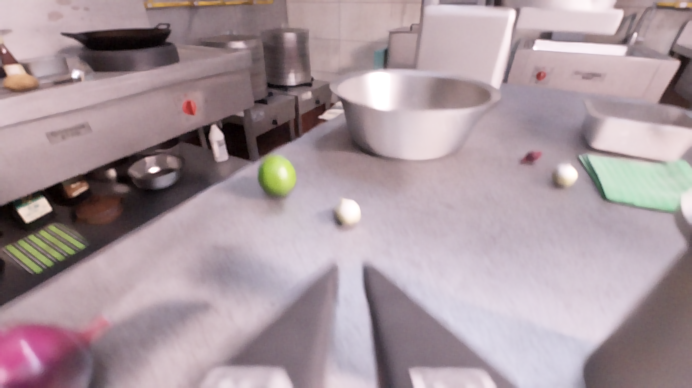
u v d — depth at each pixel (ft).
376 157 1.725
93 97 3.332
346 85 1.973
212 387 0.234
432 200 1.361
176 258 1.058
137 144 3.977
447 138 1.581
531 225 1.212
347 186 1.461
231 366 0.260
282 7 9.479
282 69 8.080
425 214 1.274
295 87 8.564
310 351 0.282
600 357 0.679
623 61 4.809
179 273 1.001
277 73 8.168
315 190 1.431
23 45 4.508
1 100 2.713
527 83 5.588
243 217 1.256
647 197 1.342
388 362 0.264
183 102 4.375
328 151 1.791
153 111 4.040
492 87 1.779
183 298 0.918
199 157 6.474
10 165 2.947
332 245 1.115
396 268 1.021
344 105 1.715
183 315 0.868
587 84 5.173
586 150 1.811
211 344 0.796
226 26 7.920
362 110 1.570
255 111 6.767
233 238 1.147
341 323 0.848
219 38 6.313
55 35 4.793
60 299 0.912
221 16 7.708
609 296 0.922
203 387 0.235
